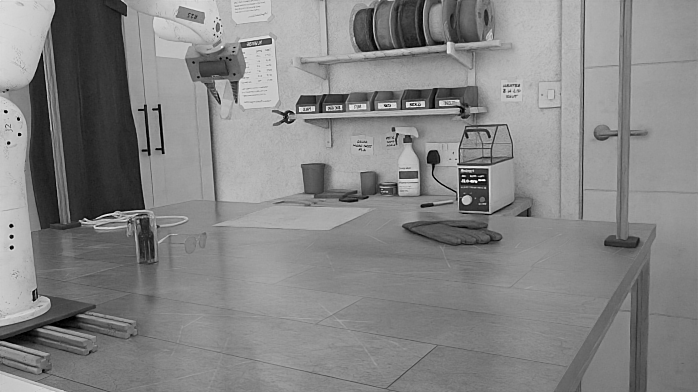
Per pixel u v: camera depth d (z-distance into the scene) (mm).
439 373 714
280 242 1470
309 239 1491
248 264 1268
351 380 705
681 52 1917
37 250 1493
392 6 2150
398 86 2396
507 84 2189
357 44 2260
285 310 964
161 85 2605
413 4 2128
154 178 2579
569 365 725
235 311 969
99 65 2247
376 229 1581
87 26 2204
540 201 2188
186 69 2724
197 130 2794
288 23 2603
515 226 1546
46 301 935
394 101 2209
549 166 2157
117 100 2320
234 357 786
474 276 1111
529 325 856
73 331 846
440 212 1968
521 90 2168
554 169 2150
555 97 2108
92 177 2253
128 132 2375
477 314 910
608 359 2149
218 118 2859
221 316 948
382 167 2477
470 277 1106
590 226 1508
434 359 754
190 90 2749
